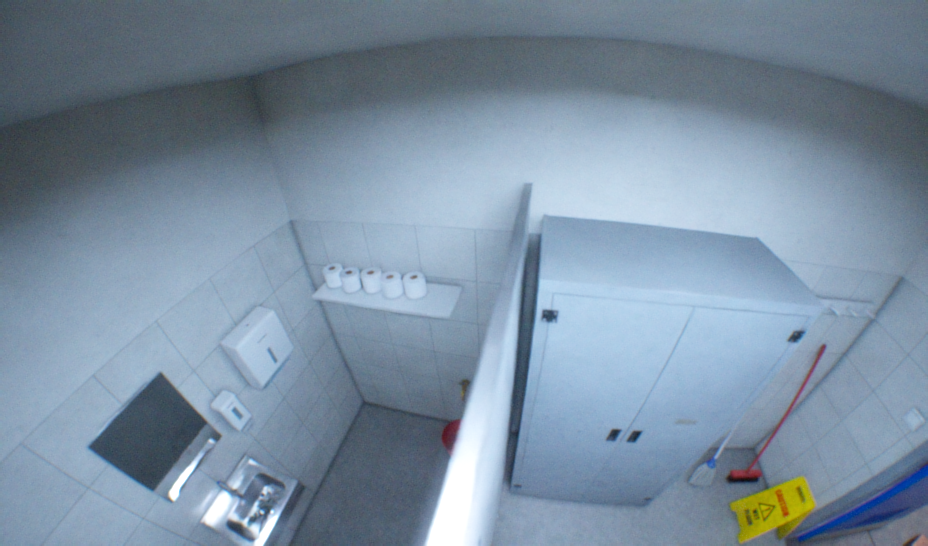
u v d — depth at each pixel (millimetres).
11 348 452
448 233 1484
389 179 1389
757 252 1020
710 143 997
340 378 2279
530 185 1233
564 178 1221
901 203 830
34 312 518
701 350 936
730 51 746
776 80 801
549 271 954
